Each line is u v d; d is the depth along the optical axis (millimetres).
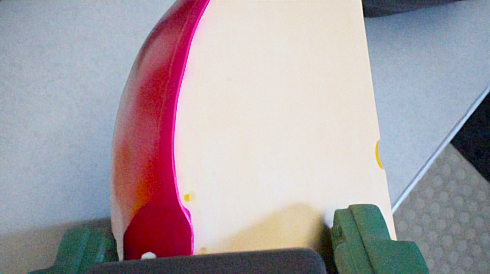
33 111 474
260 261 106
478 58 582
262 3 205
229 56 195
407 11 529
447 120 568
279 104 206
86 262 181
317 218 212
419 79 564
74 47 486
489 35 586
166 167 182
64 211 474
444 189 1635
